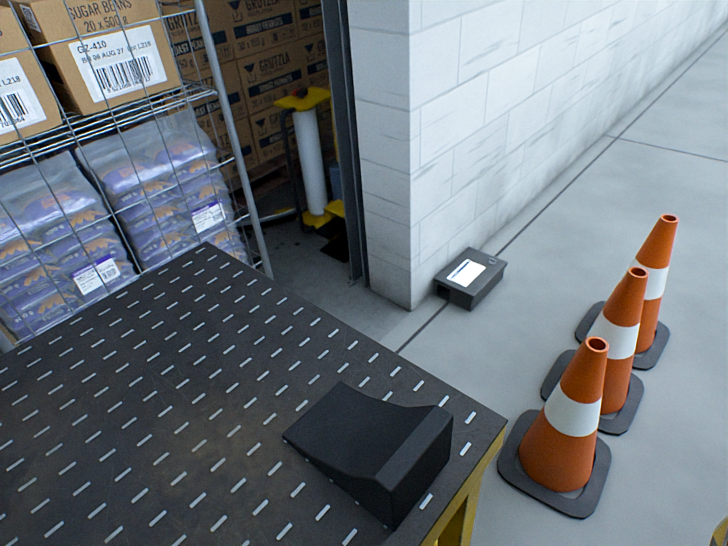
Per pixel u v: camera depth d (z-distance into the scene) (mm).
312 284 2046
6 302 1211
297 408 685
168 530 564
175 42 1902
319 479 602
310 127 2015
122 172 1321
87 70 1170
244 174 1484
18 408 717
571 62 2137
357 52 1368
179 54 1933
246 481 606
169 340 808
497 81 1681
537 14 1714
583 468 1245
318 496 585
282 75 2359
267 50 2240
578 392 1100
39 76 1094
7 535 571
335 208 2118
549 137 2296
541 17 1746
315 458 598
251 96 2271
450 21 1336
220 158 2276
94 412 703
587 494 1274
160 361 773
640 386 1530
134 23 1094
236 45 2109
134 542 556
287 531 555
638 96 3321
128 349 798
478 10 1420
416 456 510
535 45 1798
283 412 683
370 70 1372
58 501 600
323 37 2466
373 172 1593
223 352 778
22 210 1227
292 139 2571
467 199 1869
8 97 1063
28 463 644
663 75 3664
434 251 1825
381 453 535
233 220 1603
